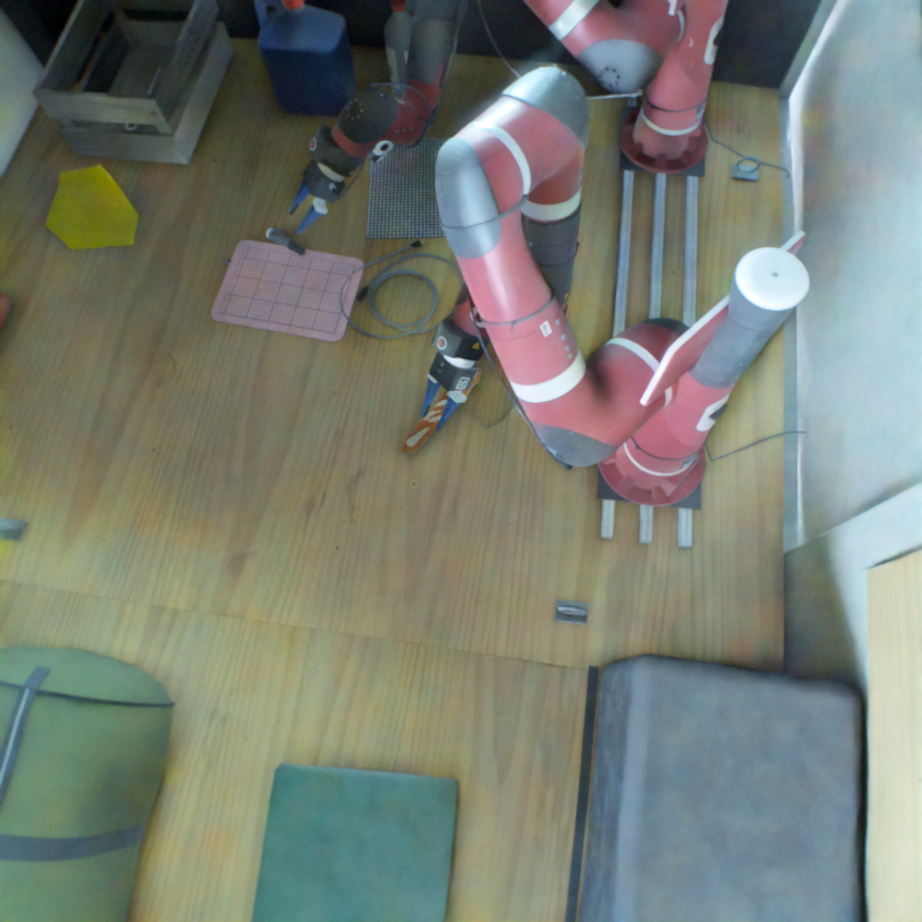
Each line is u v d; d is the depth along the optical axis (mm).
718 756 924
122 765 1012
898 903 791
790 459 1407
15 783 909
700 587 1298
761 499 1354
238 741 1220
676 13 1274
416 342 1486
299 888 1113
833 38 1501
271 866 1126
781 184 1612
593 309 1506
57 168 1669
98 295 1539
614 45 1231
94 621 1295
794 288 778
